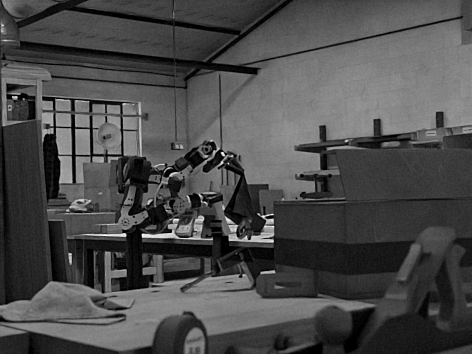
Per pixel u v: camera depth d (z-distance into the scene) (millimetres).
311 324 1160
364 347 800
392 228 1376
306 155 12365
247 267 1571
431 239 937
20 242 3187
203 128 14350
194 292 1503
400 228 1382
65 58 13056
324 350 811
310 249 1455
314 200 1479
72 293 1230
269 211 12451
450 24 10357
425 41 10658
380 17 11243
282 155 12777
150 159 14160
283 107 12758
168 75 14459
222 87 13935
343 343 811
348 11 11700
